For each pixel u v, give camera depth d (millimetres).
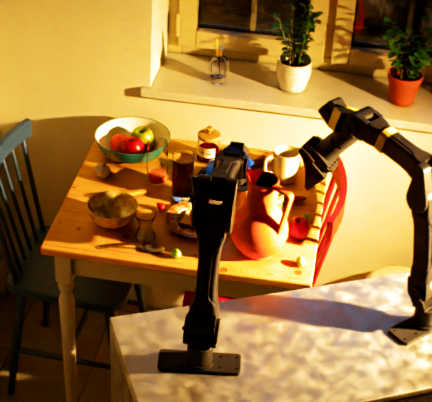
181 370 2538
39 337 3731
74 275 3057
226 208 2415
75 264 3007
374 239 3609
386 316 2756
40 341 3713
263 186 2898
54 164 3646
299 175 3320
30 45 3404
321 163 2725
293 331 2689
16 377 3551
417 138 3371
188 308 2745
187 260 2924
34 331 3756
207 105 3427
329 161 2738
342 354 2623
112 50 3370
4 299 3895
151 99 3447
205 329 2493
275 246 2883
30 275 3295
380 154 3425
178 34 3569
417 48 3321
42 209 3760
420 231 2589
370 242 3618
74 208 3106
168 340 2636
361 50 3507
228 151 2653
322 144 2721
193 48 3621
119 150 3351
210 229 2433
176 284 2988
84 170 3282
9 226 3826
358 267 3683
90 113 3511
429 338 2688
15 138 3278
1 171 3698
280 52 3555
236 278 2888
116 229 3029
